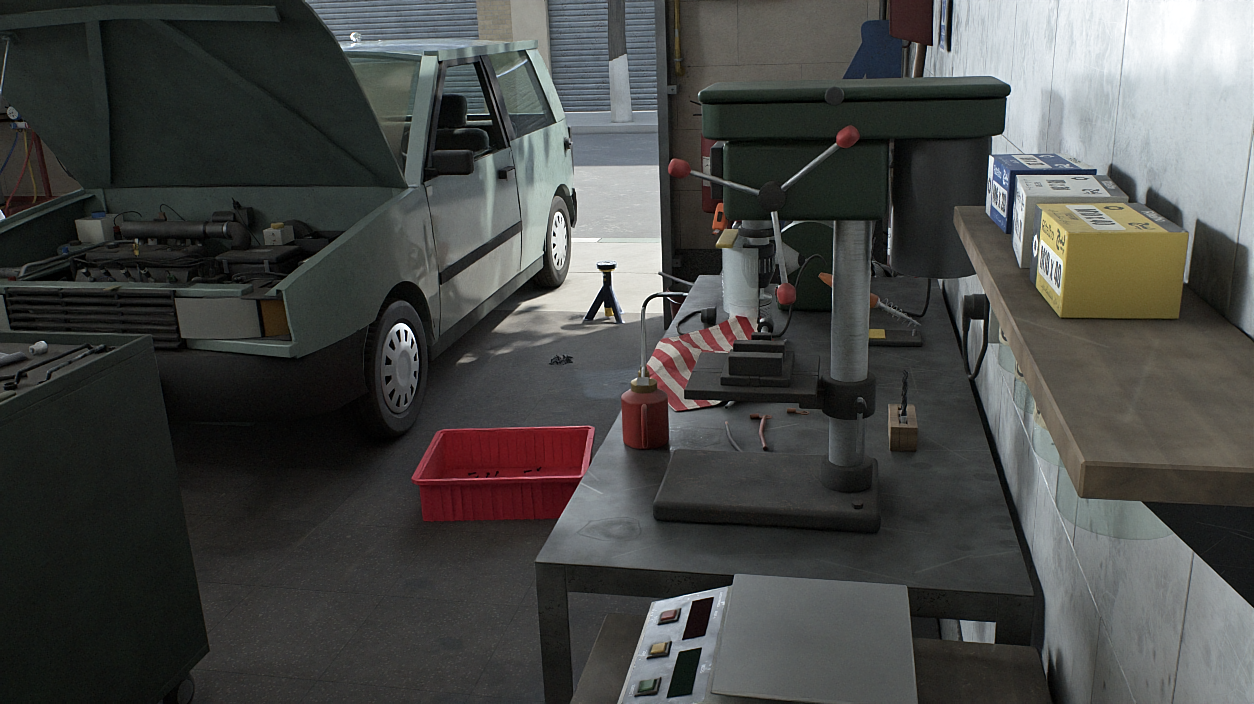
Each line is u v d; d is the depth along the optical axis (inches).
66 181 232.20
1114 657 35.23
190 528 134.52
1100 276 25.32
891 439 62.77
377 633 109.84
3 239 160.84
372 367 150.06
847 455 55.07
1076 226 25.73
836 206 50.01
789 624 42.77
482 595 116.34
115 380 85.25
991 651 45.88
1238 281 24.94
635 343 203.32
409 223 160.69
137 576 88.53
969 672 44.50
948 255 49.61
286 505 139.99
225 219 169.74
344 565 123.90
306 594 117.88
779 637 41.91
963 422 66.87
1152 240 24.88
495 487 132.49
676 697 40.06
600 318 220.96
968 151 48.20
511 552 125.48
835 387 53.74
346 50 187.02
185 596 95.11
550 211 238.00
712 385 53.80
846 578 49.15
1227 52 26.07
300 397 136.75
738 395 52.86
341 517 136.00
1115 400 20.44
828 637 41.79
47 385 77.99
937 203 48.97
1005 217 35.30
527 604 114.23
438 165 168.73
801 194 50.15
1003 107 46.98
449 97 214.80
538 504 133.09
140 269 150.90
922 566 49.95
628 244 291.05
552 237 240.26
